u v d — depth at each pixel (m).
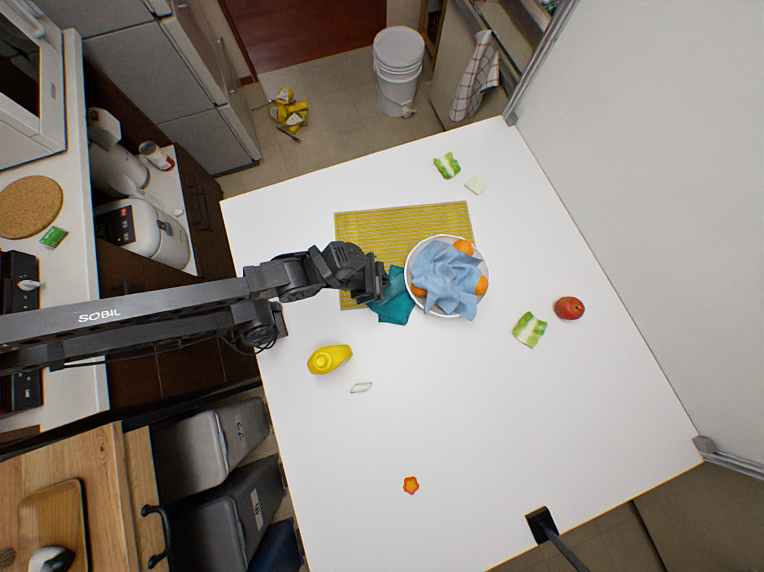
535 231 0.786
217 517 0.815
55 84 0.672
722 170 0.459
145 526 0.505
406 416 0.657
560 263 0.761
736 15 0.386
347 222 0.788
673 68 0.474
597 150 0.657
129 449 0.527
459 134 0.875
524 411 0.661
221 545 0.796
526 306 0.729
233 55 1.661
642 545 1.173
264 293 0.415
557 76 0.688
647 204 0.592
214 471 0.847
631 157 0.590
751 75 0.393
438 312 0.671
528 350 0.699
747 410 0.538
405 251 0.765
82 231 0.603
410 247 0.769
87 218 0.622
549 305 0.730
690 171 0.502
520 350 0.699
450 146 0.862
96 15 0.829
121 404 0.573
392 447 0.640
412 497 0.613
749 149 0.421
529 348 0.700
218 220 1.377
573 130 0.699
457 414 0.659
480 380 0.679
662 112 0.511
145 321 0.339
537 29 0.822
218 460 0.857
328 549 0.587
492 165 0.844
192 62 1.038
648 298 0.660
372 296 0.526
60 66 0.705
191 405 0.734
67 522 0.456
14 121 0.553
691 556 0.941
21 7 0.603
